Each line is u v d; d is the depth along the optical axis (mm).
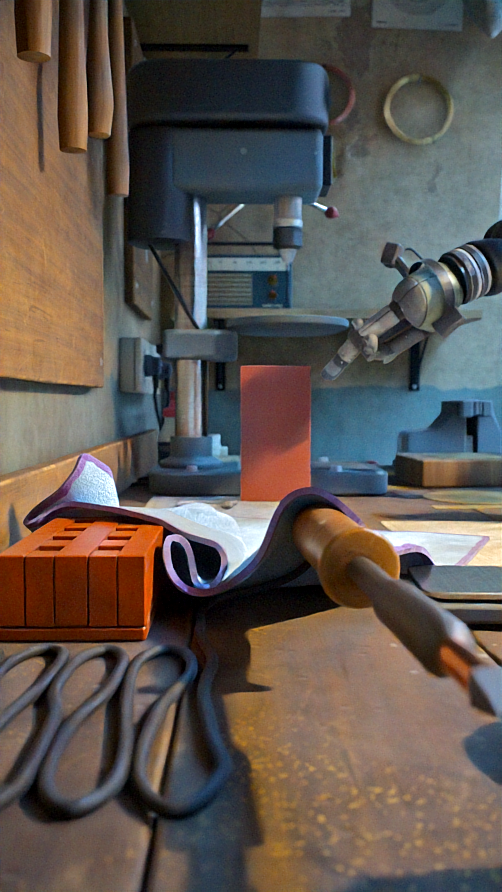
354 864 213
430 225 1881
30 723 307
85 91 648
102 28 763
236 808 242
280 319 1038
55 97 713
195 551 601
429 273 833
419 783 258
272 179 1066
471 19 1855
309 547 379
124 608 408
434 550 637
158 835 228
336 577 335
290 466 950
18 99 592
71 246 781
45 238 675
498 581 459
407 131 1867
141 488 1143
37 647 386
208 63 1039
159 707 308
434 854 217
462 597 432
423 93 1863
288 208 1094
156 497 1000
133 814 239
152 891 201
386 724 305
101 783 258
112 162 885
